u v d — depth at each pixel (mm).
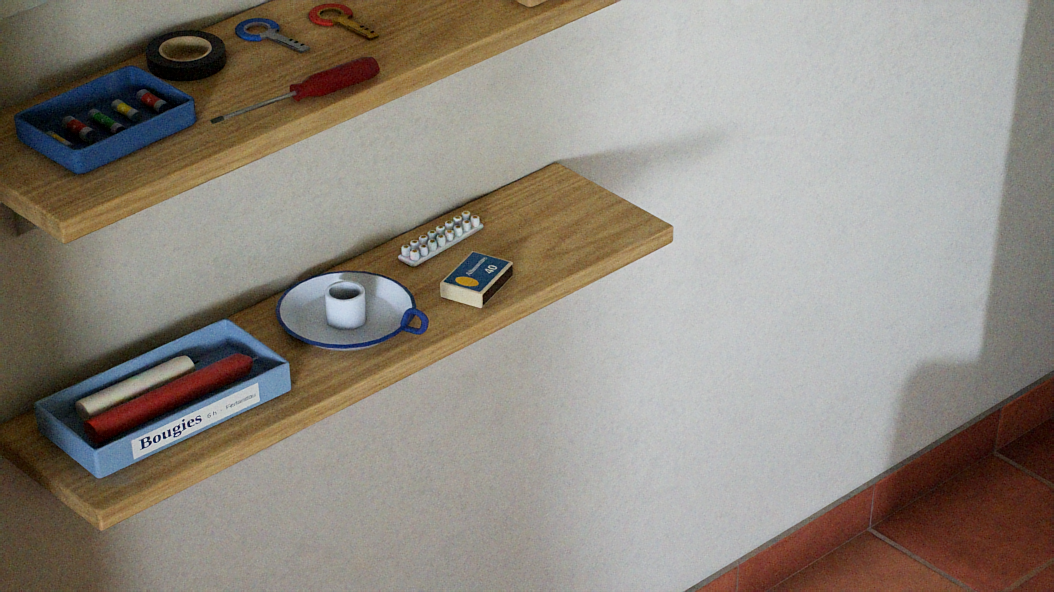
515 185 2308
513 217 2269
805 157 2592
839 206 2676
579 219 2266
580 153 2358
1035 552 3010
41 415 2024
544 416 2525
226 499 2280
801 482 2906
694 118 2442
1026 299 3029
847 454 2941
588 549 2693
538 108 2288
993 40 2708
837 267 2732
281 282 2185
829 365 2820
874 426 2949
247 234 2129
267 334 2140
